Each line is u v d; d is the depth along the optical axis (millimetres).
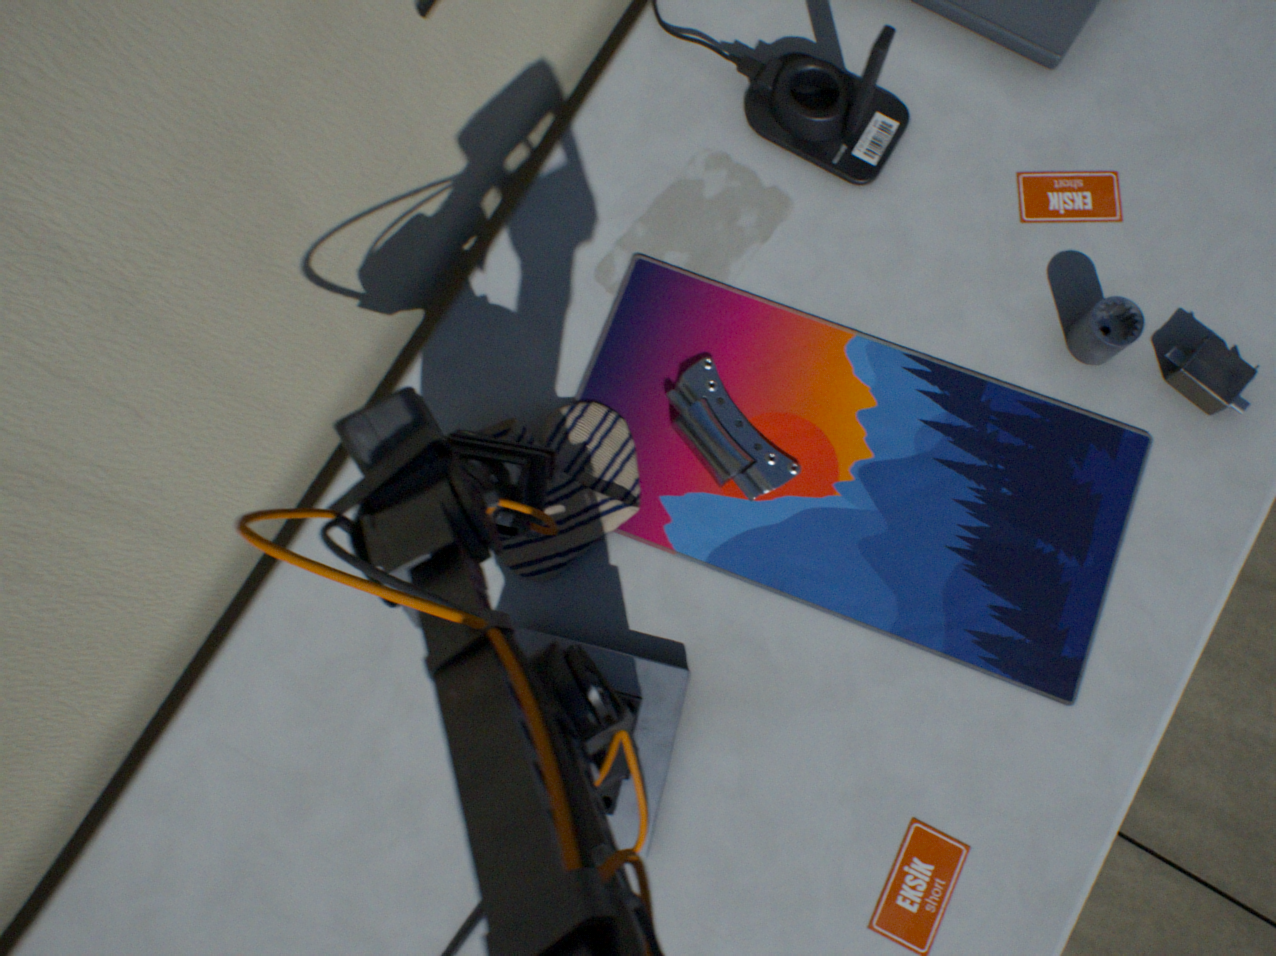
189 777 788
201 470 697
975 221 880
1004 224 879
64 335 511
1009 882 771
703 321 860
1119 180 887
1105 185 886
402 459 593
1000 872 772
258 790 786
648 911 415
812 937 763
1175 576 817
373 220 732
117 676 743
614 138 897
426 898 769
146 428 614
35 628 620
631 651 806
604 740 625
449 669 446
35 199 452
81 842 835
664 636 808
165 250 546
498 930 326
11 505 542
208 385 651
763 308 862
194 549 747
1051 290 867
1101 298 865
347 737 793
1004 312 863
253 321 659
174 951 763
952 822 779
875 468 833
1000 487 830
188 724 796
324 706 798
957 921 765
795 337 857
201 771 789
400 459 594
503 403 848
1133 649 806
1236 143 894
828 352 854
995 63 911
